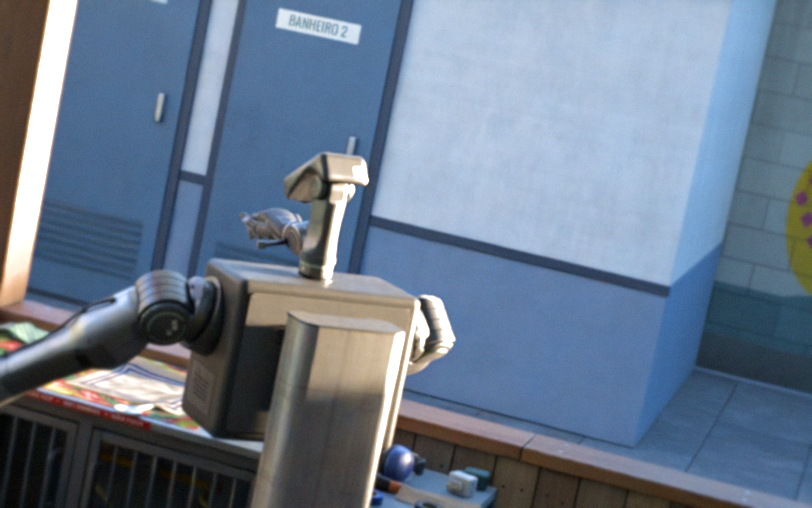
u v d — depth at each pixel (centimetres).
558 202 891.8
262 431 339.3
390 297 345.5
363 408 333.9
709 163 932.2
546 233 894.6
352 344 330.0
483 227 902.4
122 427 394.3
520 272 899.2
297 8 912.3
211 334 336.5
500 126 895.7
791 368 1114.9
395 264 914.9
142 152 940.2
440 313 362.4
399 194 911.7
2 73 450.7
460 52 897.4
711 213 1006.3
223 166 929.7
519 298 900.5
